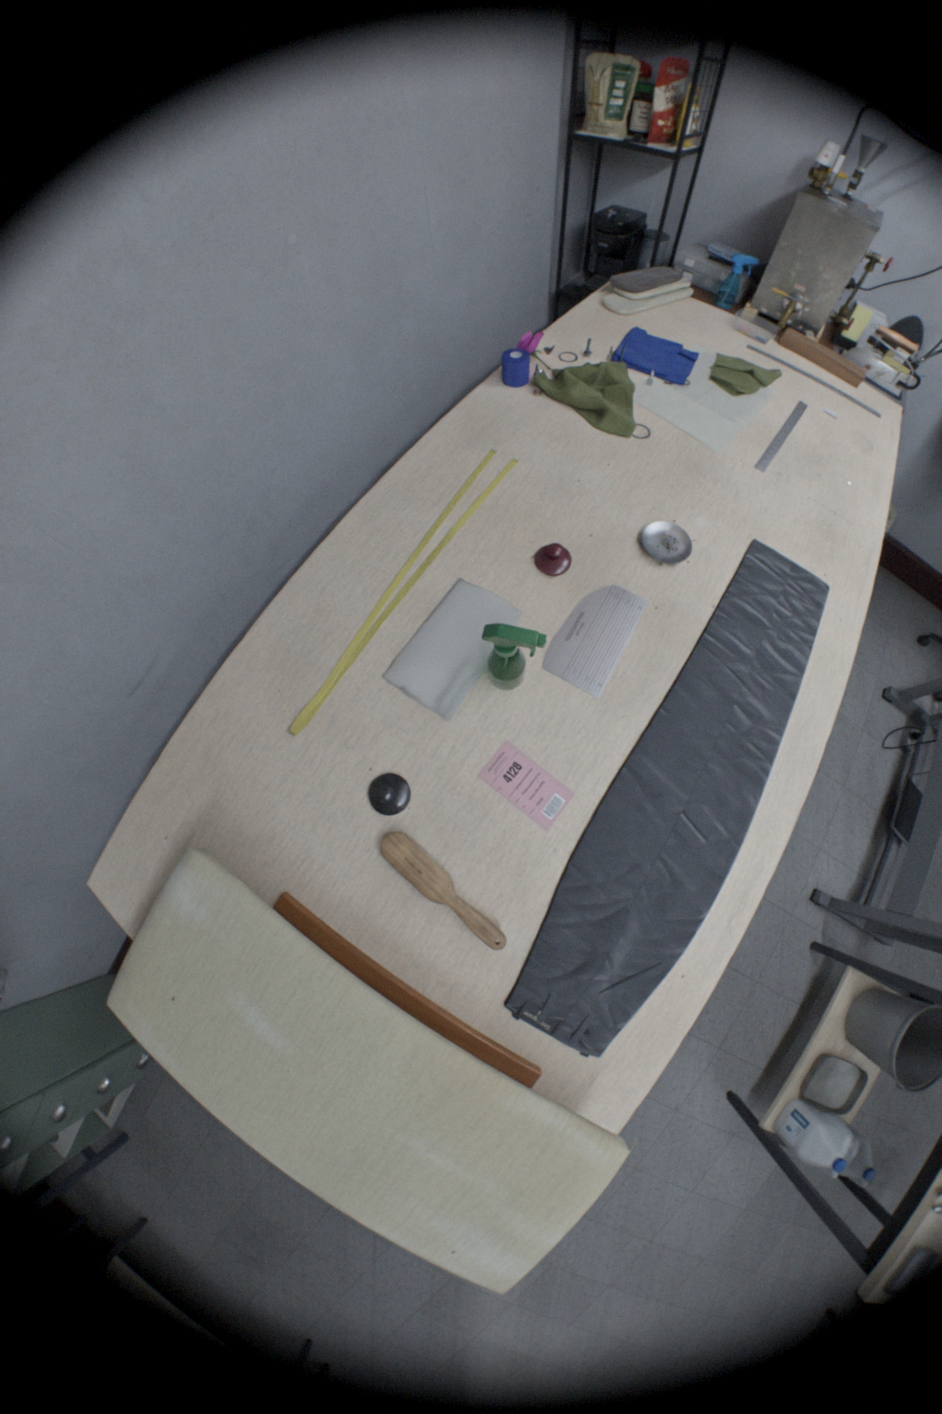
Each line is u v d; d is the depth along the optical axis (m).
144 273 0.404
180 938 0.431
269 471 0.892
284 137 0.392
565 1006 0.550
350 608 0.739
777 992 1.297
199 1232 0.984
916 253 0.712
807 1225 0.994
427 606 0.737
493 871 0.620
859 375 0.902
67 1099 0.722
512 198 0.871
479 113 0.585
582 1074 0.536
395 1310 0.923
